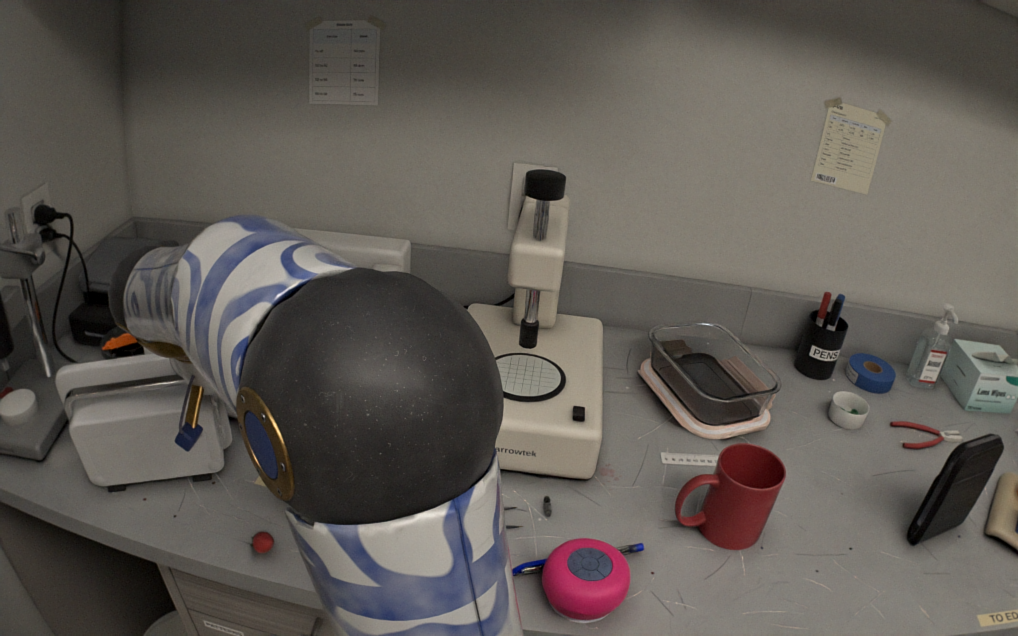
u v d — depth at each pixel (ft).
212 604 2.391
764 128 3.279
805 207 3.456
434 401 0.684
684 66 3.176
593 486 2.690
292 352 0.670
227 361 0.782
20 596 2.757
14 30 2.323
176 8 3.186
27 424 2.362
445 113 3.412
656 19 3.076
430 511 0.709
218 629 2.486
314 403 0.648
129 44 3.295
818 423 3.177
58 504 2.154
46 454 2.373
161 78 3.397
